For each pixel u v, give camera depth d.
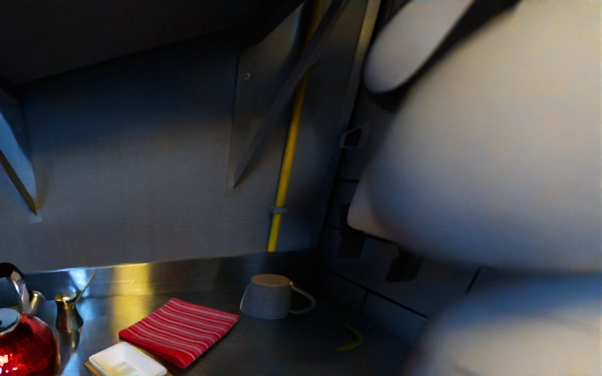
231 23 0.499
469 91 0.097
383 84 0.254
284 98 0.430
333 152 0.586
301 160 0.605
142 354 0.471
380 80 0.255
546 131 0.083
